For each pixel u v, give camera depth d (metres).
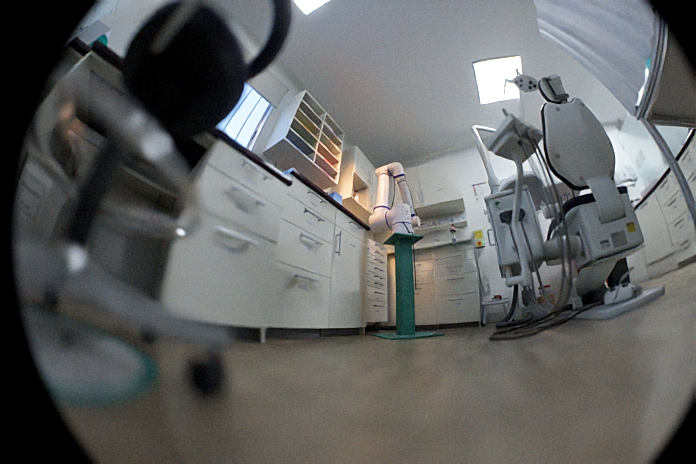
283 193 0.920
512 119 0.732
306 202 1.182
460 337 0.998
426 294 1.993
